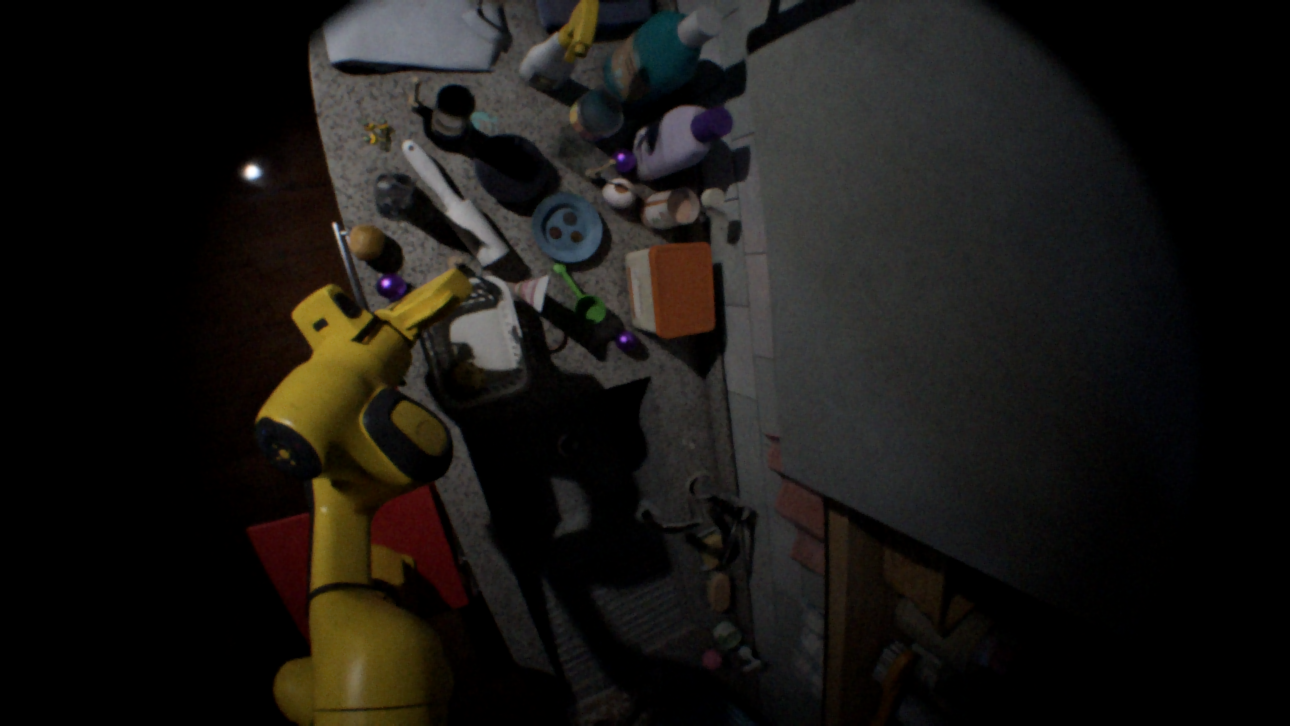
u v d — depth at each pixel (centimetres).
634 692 113.5
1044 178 18.0
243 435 130.6
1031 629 55.4
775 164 31.0
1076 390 19.7
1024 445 22.7
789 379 37.1
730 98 70.6
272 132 113.8
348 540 45.3
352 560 44.4
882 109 23.2
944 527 28.6
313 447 36.5
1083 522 20.9
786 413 38.8
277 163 117.3
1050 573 23.0
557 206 77.4
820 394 34.7
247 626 141.1
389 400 43.4
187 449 122.1
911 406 28.2
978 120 19.4
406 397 45.0
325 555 42.5
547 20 66.2
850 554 47.5
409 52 59.7
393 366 47.0
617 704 110.5
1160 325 15.8
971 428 25.1
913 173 23.1
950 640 49.9
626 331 87.9
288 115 114.6
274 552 78.1
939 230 23.1
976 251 21.8
